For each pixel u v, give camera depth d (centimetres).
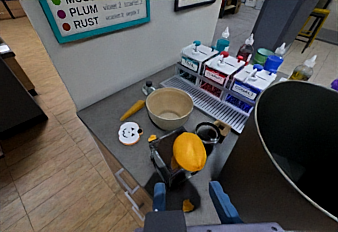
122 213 117.0
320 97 31.9
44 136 158.5
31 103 154.0
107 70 62.9
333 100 30.6
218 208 18.8
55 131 163.3
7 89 135.0
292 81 31.8
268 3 214.8
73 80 55.2
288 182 17.8
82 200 121.4
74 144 154.2
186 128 60.0
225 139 57.5
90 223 111.8
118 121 60.5
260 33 238.9
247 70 64.1
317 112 33.1
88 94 62.5
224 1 451.2
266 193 22.3
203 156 33.3
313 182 33.6
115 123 59.8
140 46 68.3
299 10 203.2
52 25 42.1
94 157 146.0
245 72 62.9
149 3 59.1
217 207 19.1
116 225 111.8
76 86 57.2
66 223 111.1
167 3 66.5
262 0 538.1
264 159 20.9
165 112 64.2
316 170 34.0
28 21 368.0
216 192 19.9
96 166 140.3
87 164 141.1
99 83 63.4
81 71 55.6
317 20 368.3
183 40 87.4
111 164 83.8
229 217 16.0
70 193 124.3
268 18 223.1
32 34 320.7
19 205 117.0
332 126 31.5
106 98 69.1
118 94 71.3
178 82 77.7
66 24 44.7
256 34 243.1
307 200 16.3
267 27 229.2
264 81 59.2
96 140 74.7
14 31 325.9
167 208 41.3
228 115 64.0
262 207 25.0
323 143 33.1
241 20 463.3
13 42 292.6
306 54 325.6
